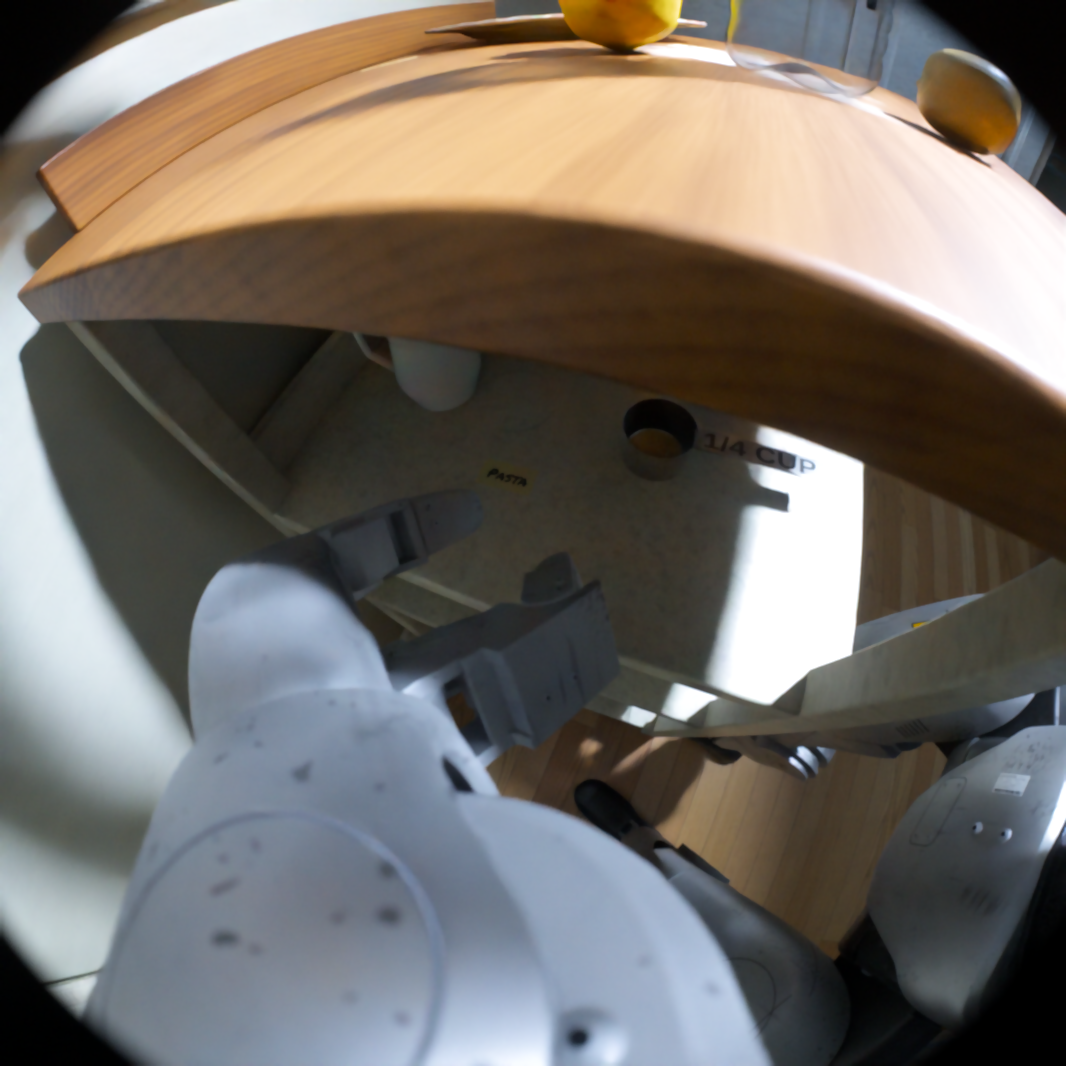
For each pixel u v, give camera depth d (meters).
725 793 0.707
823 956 0.124
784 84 0.093
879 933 0.103
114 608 0.234
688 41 0.206
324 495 0.317
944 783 0.130
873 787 0.659
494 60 0.118
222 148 0.103
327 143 0.064
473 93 0.074
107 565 0.224
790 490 0.286
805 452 0.299
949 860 0.094
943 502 0.916
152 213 0.071
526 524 0.292
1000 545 0.838
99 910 0.199
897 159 0.053
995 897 0.064
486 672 0.089
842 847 0.617
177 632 0.298
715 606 0.256
